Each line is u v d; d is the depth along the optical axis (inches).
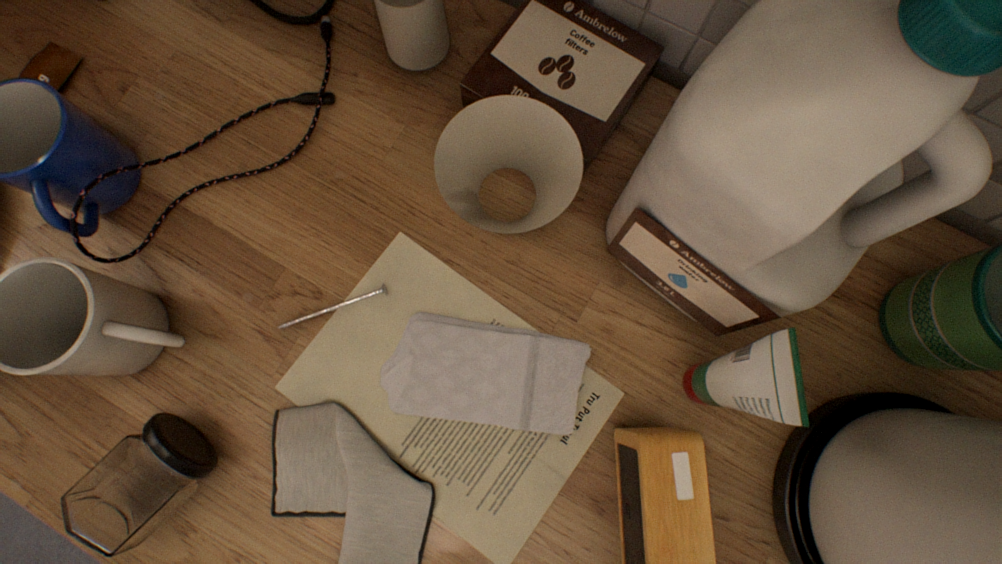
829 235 13.44
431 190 19.15
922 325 15.94
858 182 9.66
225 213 18.97
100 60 20.34
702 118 10.65
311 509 16.74
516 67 18.46
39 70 19.51
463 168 18.09
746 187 10.55
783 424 17.35
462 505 16.81
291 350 17.90
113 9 20.84
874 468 13.72
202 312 18.19
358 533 16.15
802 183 10.05
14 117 16.91
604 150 19.48
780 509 16.25
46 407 17.50
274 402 17.53
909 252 18.61
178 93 20.02
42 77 19.46
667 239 14.23
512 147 18.61
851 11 9.75
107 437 17.29
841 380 17.65
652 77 20.14
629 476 15.50
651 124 19.70
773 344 12.93
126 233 18.81
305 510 16.75
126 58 20.36
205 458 15.96
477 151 18.31
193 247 18.70
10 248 18.70
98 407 17.50
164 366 17.79
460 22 20.67
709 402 16.05
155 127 19.72
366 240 18.74
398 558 16.40
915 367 17.74
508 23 18.85
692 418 17.39
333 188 19.17
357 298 18.00
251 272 18.49
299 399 17.54
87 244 18.73
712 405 16.39
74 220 16.35
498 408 17.05
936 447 12.71
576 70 18.43
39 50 20.45
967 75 8.21
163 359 17.84
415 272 18.47
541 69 18.44
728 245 12.40
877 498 13.22
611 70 18.43
